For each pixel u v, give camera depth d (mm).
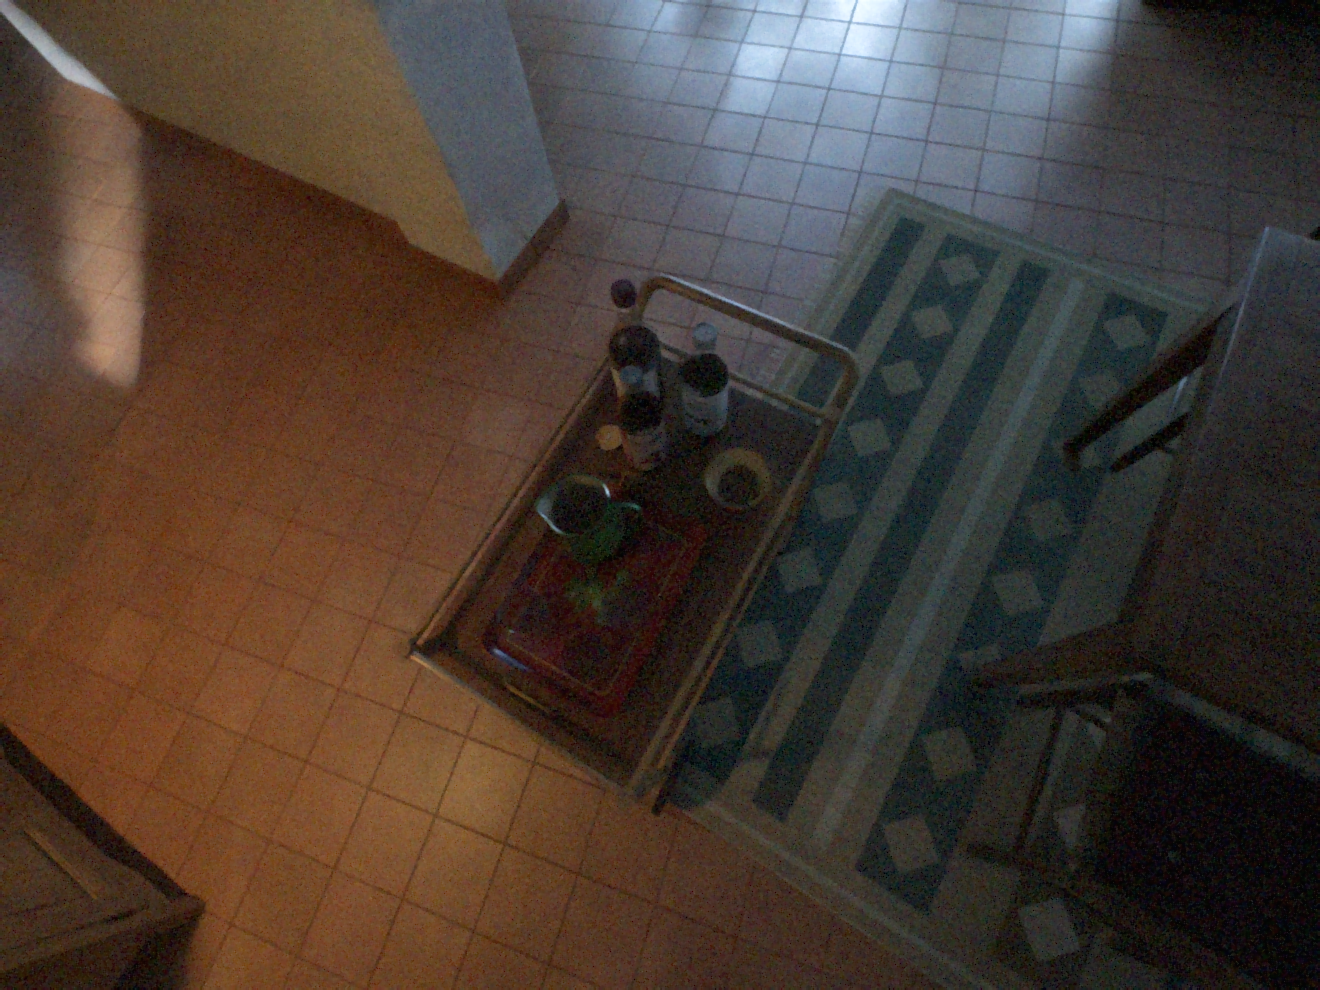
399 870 1543
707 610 968
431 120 1542
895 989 1371
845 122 2307
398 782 1617
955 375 1892
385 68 1418
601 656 954
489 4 1535
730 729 1590
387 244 2290
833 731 1567
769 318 1047
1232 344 1040
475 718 1658
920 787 1506
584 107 2457
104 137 2662
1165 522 962
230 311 2243
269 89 1882
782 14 2556
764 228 2161
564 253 2200
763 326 1052
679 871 1490
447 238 1980
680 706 878
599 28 2623
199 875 1578
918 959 1384
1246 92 2194
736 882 1471
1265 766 1050
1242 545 923
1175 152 2126
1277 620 882
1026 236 2051
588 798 1565
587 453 1084
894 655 1620
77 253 2422
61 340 2267
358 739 1665
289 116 1960
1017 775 1496
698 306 2069
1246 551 919
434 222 1933
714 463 1013
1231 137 2129
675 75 2477
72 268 2395
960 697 1570
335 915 1519
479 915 1495
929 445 1819
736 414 1085
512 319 2119
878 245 2090
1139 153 2137
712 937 1436
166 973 1504
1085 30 2371
